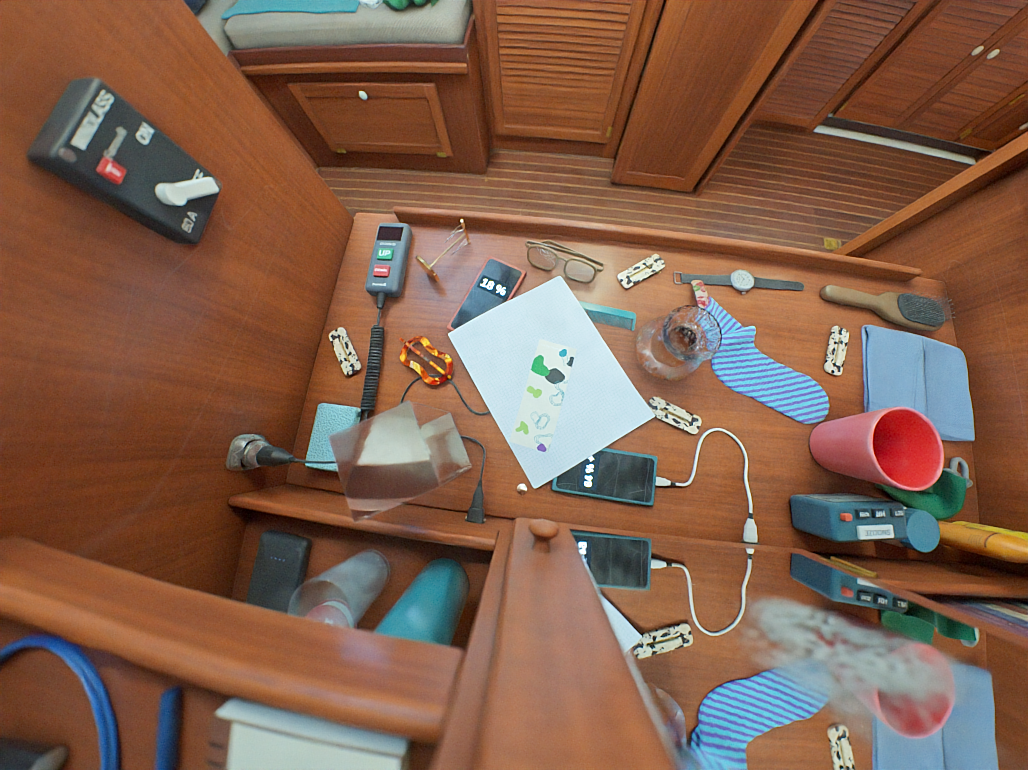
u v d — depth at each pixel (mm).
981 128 1266
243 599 336
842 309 442
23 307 162
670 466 404
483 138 1316
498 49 1042
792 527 385
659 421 416
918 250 492
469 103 1112
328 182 1469
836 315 441
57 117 155
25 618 117
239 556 346
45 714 133
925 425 318
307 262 407
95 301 198
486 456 412
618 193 1415
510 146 1457
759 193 1403
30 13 141
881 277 451
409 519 344
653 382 427
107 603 132
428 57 965
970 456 394
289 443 414
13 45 138
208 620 137
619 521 392
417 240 480
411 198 1435
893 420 343
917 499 376
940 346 414
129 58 189
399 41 938
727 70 899
